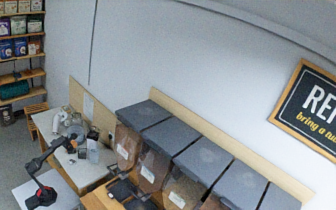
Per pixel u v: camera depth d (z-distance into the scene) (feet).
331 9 1.934
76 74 6.920
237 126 3.444
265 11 2.556
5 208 5.661
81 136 6.477
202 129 3.884
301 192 2.836
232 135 3.560
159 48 4.083
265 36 2.684
